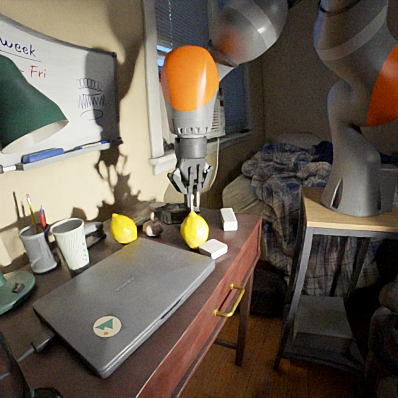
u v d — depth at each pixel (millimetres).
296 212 1228
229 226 644
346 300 1025
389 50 474
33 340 285
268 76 2777
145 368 264
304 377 864
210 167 603
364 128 2424
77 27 605
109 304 357
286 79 2685
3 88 247
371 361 719
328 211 700
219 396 824
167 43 1064
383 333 511
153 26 888
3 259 506
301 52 2467
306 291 1184
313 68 2474
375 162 609
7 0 478
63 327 299
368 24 433
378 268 966
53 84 566
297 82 2634
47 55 535
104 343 278
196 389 858
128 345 279
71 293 377
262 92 2879
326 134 2690
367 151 611
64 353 280
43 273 466
